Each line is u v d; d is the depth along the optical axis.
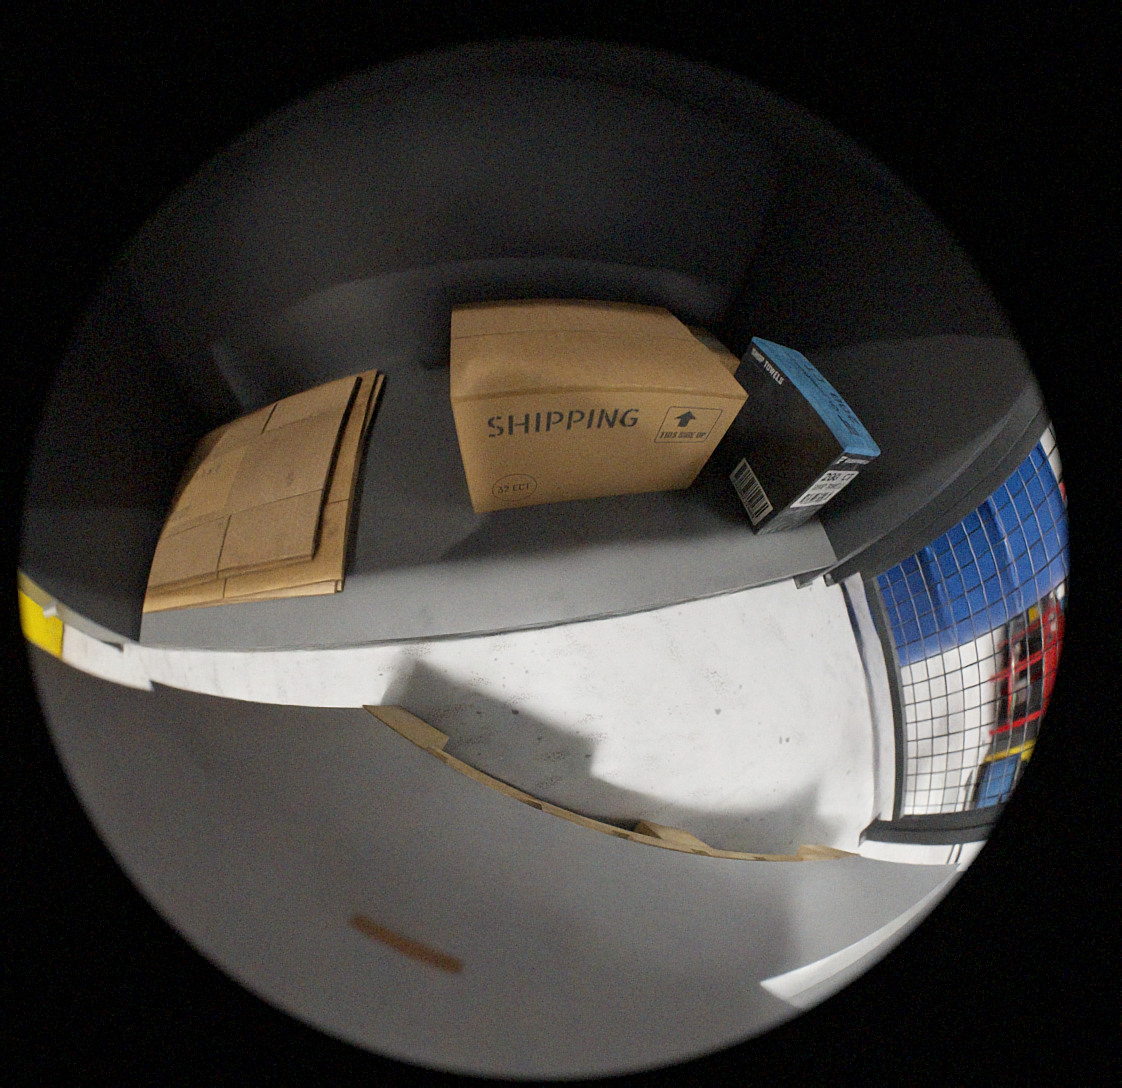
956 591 0.296
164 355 0.283
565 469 0.407
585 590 0.421
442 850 0.139
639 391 0.303
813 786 0.411
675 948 0.075
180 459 0.455
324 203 0.230
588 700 0.498
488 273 0.496
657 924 0.105
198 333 0.316
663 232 0.415
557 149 0.237
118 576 0.246
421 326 0.581
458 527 0.448
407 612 0.393
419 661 0.506
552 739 0.468
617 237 0.436
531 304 0.374
